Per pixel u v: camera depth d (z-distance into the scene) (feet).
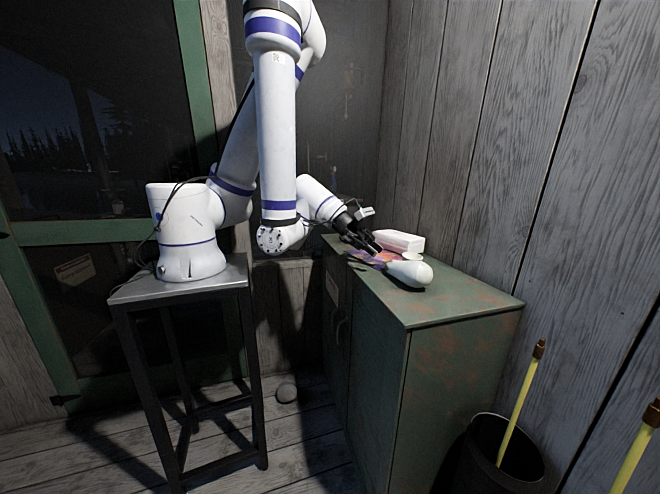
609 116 1.304
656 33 1.131
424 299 1.816
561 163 1.531
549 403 1.699
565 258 1.546
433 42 2.569
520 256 1.824
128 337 1.992
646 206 1.198
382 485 2.124
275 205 1.960
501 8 1.848
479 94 2.069
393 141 3.509
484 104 2.030
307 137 10.543
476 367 1.892
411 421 1.860
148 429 3.594
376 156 4.084
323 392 4.271
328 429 3.644
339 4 4.755
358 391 2.658
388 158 3.688
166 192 1.975
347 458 3.269
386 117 3.660
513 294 1.935
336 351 3.494
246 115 2.194
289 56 1.684
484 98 2.046
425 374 1.725
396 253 2.921
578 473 1.556
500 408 2.087
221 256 2.482
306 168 11.415
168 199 1.967
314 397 4.170
